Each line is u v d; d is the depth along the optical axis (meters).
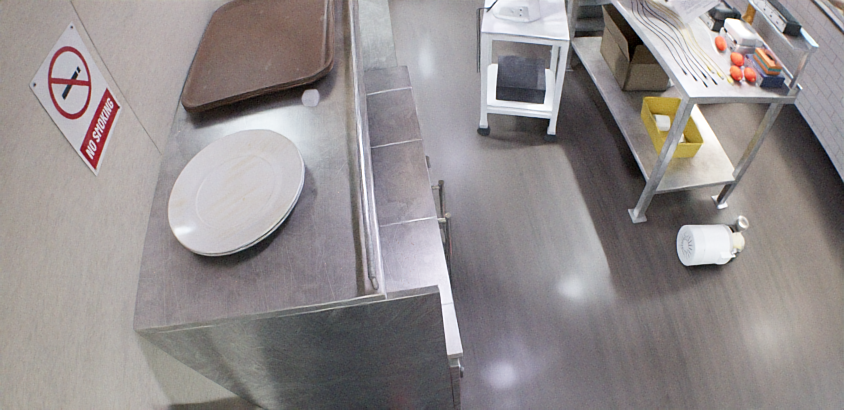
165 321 0.608
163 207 0.713
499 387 1.851
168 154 0.777
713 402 1.714
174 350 0.688
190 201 0.696
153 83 0.741
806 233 2.075
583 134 2.480
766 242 2.072
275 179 0.702
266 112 0.802
